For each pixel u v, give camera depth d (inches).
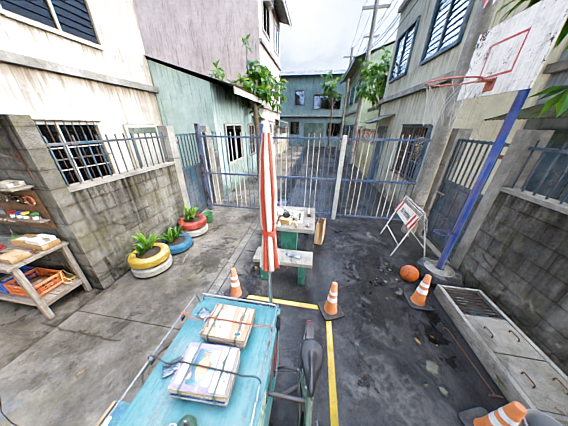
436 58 157.21
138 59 179.95
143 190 124.67
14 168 78.76
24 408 62.17
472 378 70.20
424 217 117.72
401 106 215.40
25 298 89.12
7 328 85.90
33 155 75.23
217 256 132.71
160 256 113.51
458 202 123.28
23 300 88.13
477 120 134.26
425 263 116.55
